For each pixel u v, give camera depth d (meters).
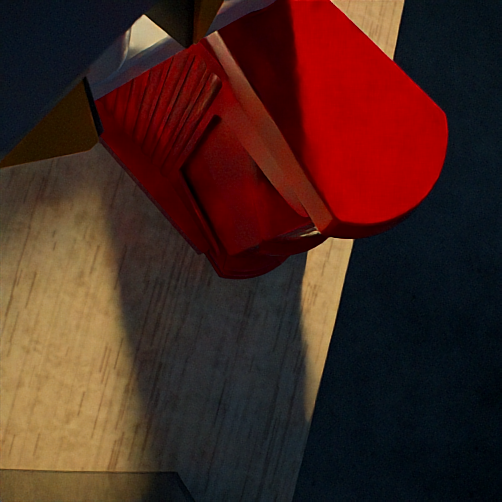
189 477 0.262
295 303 0.284
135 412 0.260
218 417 0.269
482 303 1.398
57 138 0.091
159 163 0.259
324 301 0.287
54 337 0.255
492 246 1.423
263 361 0.277
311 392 0.281
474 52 1.476
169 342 0.267
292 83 0.151
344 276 0.291
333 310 0.288
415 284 1.358
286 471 0.274
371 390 1.303
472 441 1.353
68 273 0.259
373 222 0.154
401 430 1.311
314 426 1.262
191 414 0.266
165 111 0.207
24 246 0.256
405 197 0.157
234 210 0.224
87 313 0.260
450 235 1.396
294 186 0.157
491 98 1.473
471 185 1.426
